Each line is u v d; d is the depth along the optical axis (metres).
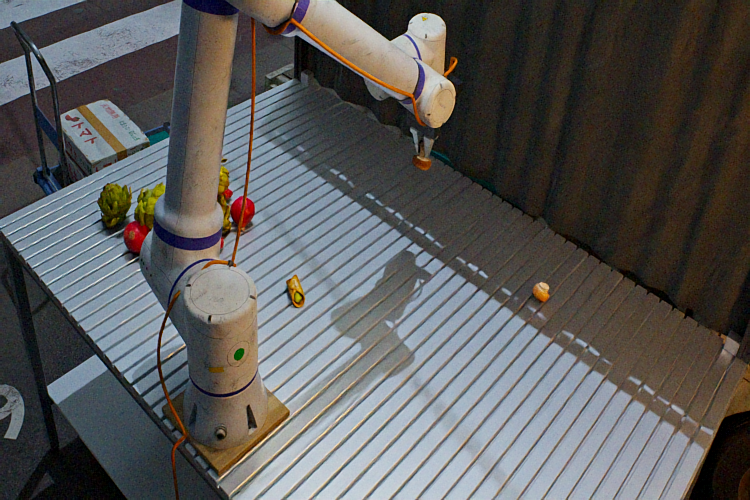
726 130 1.877
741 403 2.287
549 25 2.135
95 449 2.287
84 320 1.840
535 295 2.067
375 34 1.539
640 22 1.950
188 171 1.509
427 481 1.605
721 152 1.903
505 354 1.915
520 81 2.252
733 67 1.819
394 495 1.580
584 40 2.071
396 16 2.509
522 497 1.614
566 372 1.892
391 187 2.421
